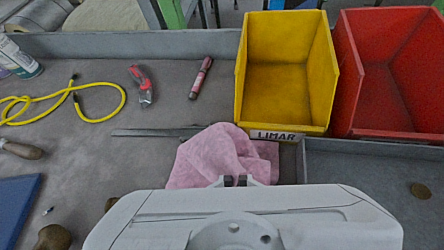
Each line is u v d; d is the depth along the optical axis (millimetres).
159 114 417
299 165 287
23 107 478
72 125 428
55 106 461
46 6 697
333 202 133
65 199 338
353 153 304
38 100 482
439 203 258
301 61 441
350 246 92
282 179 315
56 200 339
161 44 475
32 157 369
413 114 337
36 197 346
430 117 303
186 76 473
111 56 536
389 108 358
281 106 388
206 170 260
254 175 294
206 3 2455
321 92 316
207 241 105
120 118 424
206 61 470
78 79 513
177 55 498
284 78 428
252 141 341
